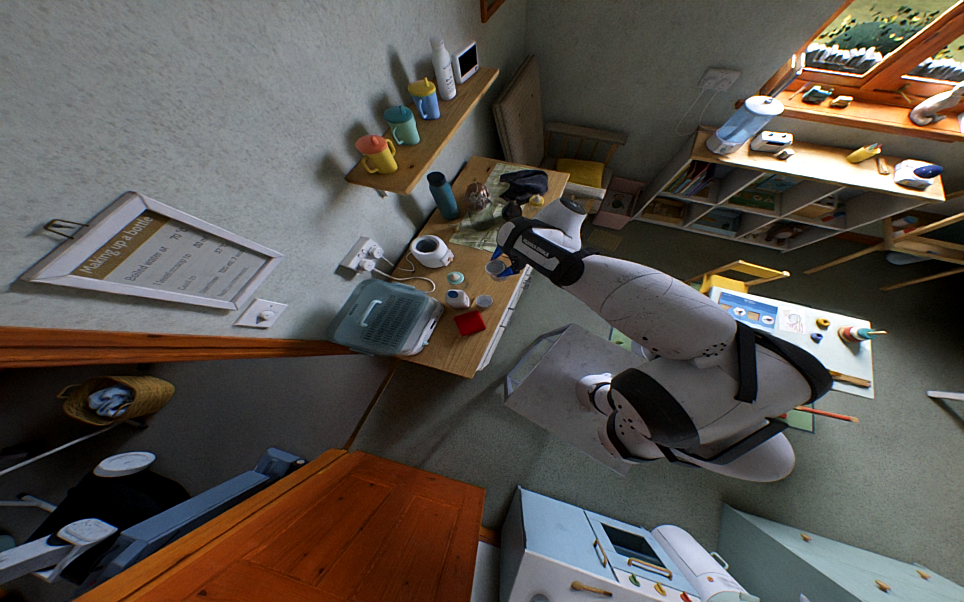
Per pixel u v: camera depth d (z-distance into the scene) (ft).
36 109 0.909
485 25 3.157
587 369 2.871
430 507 3.951
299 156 1.792
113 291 1.217
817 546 3.927
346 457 4.676
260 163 1.596
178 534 3.192
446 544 3.330
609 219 6.511
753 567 3.871
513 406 2.740
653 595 3.029
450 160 3.748
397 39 2.117
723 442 0.880
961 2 3.160
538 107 4.765
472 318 3.061
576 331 3.030
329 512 3.381
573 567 3.117
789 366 0.807
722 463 0.868
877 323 5.860
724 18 3.493
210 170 1.397
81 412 4.885
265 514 3.076
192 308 1.585
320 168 1.970
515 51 4.218
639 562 3.435
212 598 2.150
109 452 5.085
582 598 3.003
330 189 2.125
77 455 5.073
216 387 5.512
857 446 4.980
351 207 2.410
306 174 1.890
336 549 2.889
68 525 3.907
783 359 0.818
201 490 4.838
